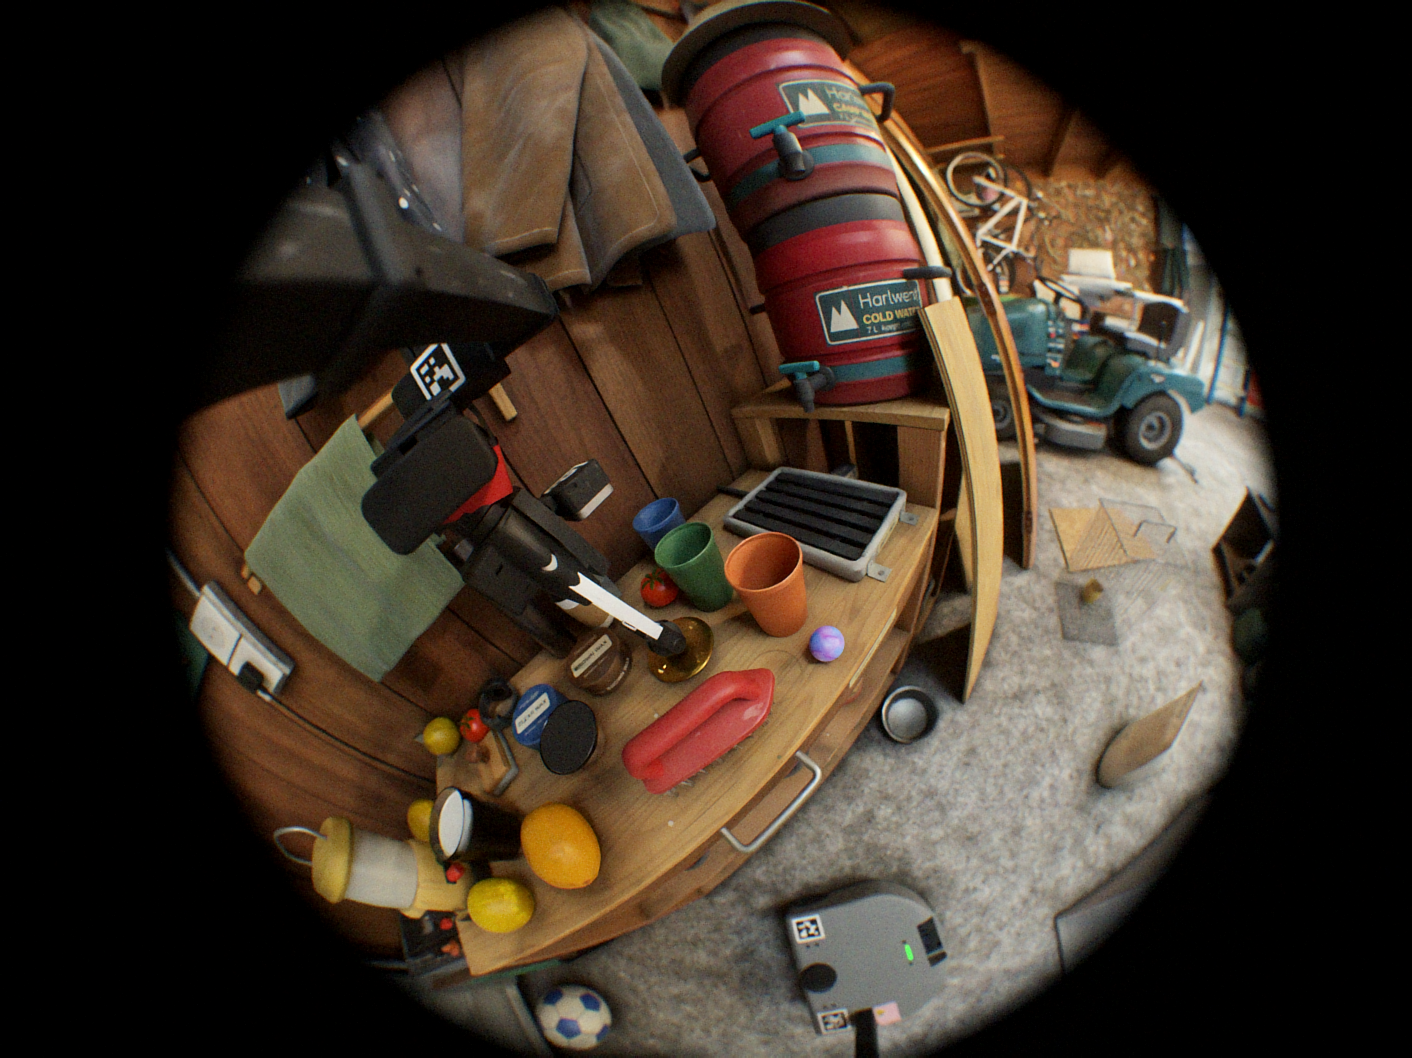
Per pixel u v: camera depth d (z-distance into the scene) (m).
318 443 0.139
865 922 0.235
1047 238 1.145
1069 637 0.531
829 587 0.338
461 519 0.141
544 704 0.298
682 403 0.487
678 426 0.497
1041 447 1.149
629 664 0.346
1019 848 0.242
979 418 0.363
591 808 0.214
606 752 0.265
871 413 0.346
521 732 0.272
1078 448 0.989
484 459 0.108
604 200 0.184
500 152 0.096
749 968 0.244
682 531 0.372
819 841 0.501
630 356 0.400
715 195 0.354
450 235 0.158
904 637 0.575
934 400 0.312
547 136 0.097
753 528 0.430
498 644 0.380
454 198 0.130
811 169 0.160
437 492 0.095
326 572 0.138
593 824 0.199
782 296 0.314
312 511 0.119
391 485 0.078
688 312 0.432
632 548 0.509
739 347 0.525
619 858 0.167
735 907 0.403
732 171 0.196
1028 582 0.745
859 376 0.333
